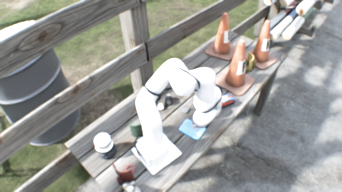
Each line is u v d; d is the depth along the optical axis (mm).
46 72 1567
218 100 950
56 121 1101
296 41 2883
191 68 1553
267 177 1602
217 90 949
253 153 1758
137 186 986
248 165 1687
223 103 1252
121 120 1259
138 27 1274
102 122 1253
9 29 1676
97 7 988
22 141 985
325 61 2564
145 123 896
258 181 1586
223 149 1803
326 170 1581
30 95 1512
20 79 1408
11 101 1474
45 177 1195
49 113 1047
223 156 1758
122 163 1071
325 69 2455
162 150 1017
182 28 1537
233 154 1765
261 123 1963
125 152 1123
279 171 1626
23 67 1373
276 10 2422
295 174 1593
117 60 1239
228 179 1617
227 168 1682
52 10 3894
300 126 1909
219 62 1589
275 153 1741
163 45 1472
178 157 1085
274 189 1528
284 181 1564
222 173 1655
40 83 1542
